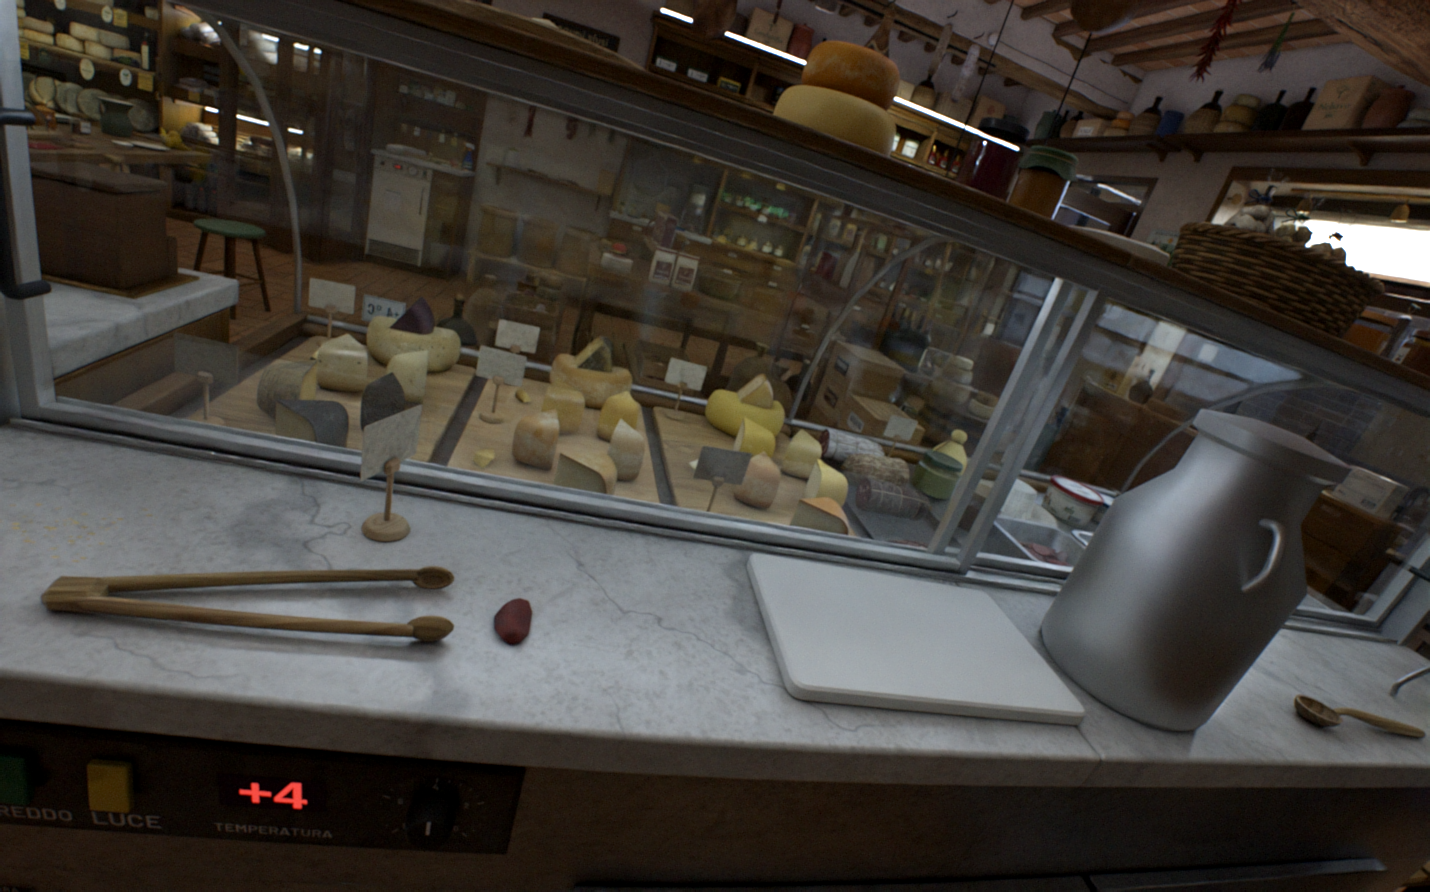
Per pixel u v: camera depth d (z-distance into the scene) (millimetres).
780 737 442
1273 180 3469
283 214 4473
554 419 841
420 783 456
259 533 476
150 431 529
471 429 895
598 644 478
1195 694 550
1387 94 2839
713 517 717
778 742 438
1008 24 4218
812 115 597
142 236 762
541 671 436
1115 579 583
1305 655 842
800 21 5260
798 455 1050
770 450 1034
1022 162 713
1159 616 548
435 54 442
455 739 383
